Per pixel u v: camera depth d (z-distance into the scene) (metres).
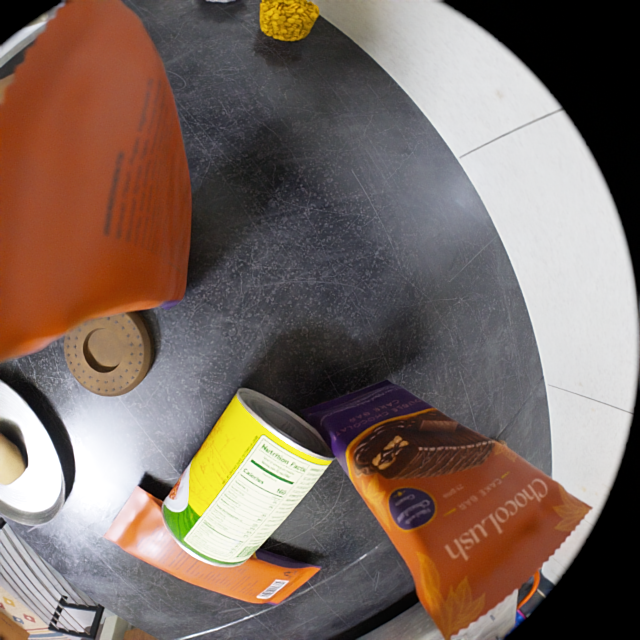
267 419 0.184
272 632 0.277
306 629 0.282
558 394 0.251
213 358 0.226
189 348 0.223
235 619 0.267
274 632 0.277
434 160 0.221
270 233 0.218
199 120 0.201
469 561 0.063
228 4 0.179
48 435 0.206
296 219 0.218
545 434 0.281
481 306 0.242
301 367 0.232
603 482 0.170
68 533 0.234
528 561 0.050
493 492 0.080
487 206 0.231
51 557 0.237
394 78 0.208
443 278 0.235
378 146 0.215
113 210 0.050
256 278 0.221
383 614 0.294
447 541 0.072
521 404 0.265
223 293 0.220
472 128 0.180
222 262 0.218
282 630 0.278
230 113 0.202
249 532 0.165
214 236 0.215
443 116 0.199
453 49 0.123
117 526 0.223
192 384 0.227
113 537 0.224
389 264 0.229
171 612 0.258
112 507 0.234
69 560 0.239
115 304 0.061
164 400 0.226
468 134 0.189
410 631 0.228
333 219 0.221
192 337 0.222
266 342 0.228
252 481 0.161
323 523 0.254
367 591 0.279
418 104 0.213
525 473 0.079
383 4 0.128
